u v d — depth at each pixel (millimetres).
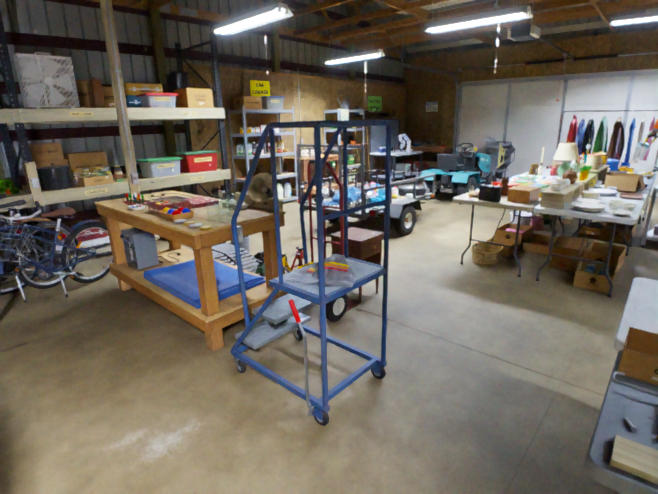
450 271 3963
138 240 3319
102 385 2291
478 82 9383
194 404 2126
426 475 1655
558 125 8468
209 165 5532
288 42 7654
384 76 10113
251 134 6698
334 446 1826
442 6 6287
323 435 1894
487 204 3621
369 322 2983
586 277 3432
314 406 1960
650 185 4432
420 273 3931
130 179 3633
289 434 1905
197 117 5194
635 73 7303
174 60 6066
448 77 9919
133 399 2169
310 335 2818
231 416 2033
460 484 1605
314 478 1656
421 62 10298
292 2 7484
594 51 7737
